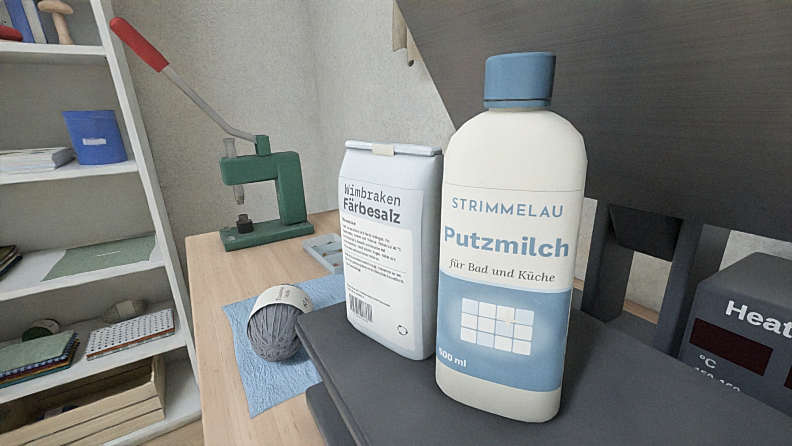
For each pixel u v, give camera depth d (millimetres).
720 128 193
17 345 1089
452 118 375
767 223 210
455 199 198
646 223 329
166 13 1217
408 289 264
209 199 1435
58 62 1038
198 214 1430
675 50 183
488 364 220
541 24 227
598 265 384
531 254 189
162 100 1273
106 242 1232
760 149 186
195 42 1277
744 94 175
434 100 855
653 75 199
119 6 1155
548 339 203
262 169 761
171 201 1371
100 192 1226
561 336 204
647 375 265
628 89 214
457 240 205
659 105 208
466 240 201
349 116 1289
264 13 1359
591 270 391
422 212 244
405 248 254
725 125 190
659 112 210
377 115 1109
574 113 255
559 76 243
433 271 264
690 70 184
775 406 259
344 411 252
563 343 207
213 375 411
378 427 229
